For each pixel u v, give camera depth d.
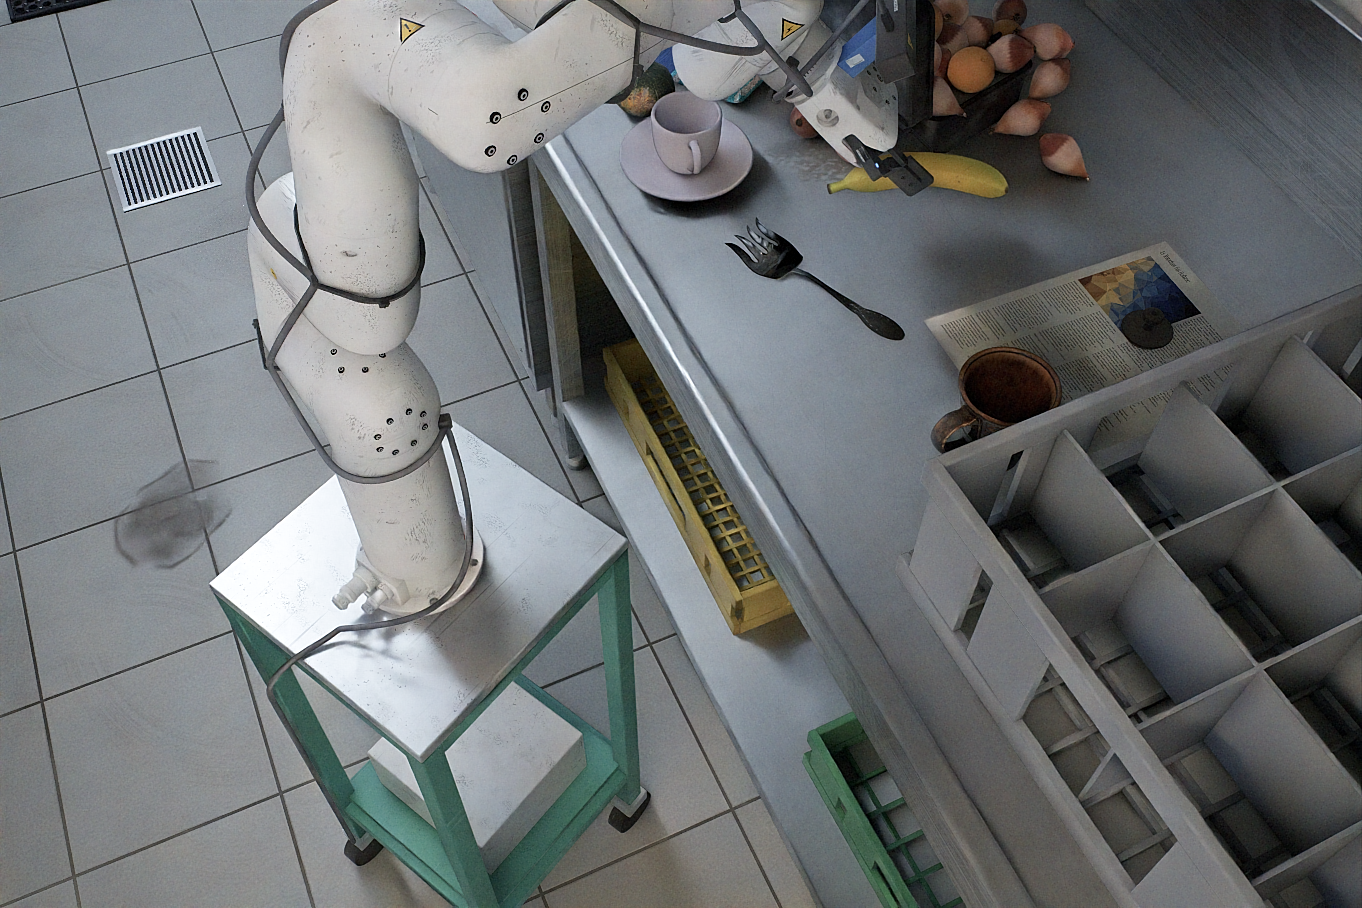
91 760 1.951
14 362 2.411
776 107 1.522
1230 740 0.989
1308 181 1.401
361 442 1.019
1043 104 1.466
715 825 1.895
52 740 1.970
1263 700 0.934
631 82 0.875
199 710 2.000
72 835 1.883
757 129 1.498
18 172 2.717
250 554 1.278
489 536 1.291
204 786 1.928
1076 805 0.992
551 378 2.167
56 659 2.050
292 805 1.911
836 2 1.331
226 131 2.795
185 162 2.733
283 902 1.828
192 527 2.196
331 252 0.899
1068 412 1.039
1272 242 1.392
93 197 2.673
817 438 1.236
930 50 1.298
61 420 2.331
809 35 1.179
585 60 0.835
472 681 1.197
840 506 1.190
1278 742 0.935
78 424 2.326
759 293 1.346
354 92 0.861
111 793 1.921
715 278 1.359
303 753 1.317
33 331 2.456
